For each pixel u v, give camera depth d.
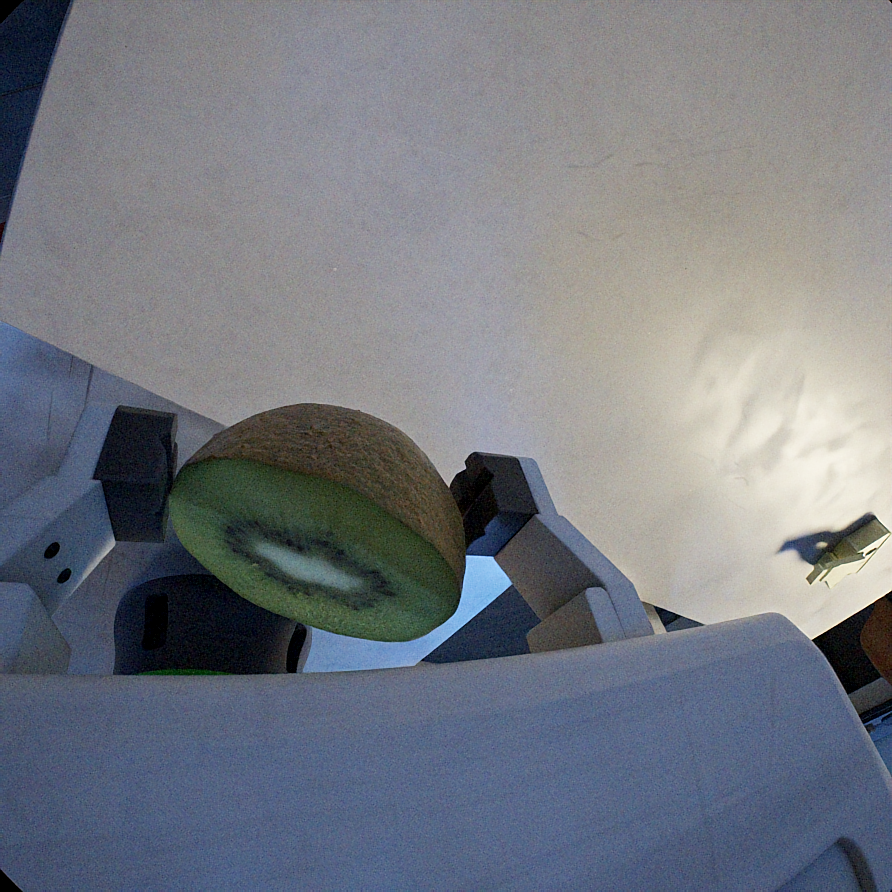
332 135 0.126
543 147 0.138
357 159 0.132
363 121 0.125
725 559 0.347
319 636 0.378
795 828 0.056
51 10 0.546
